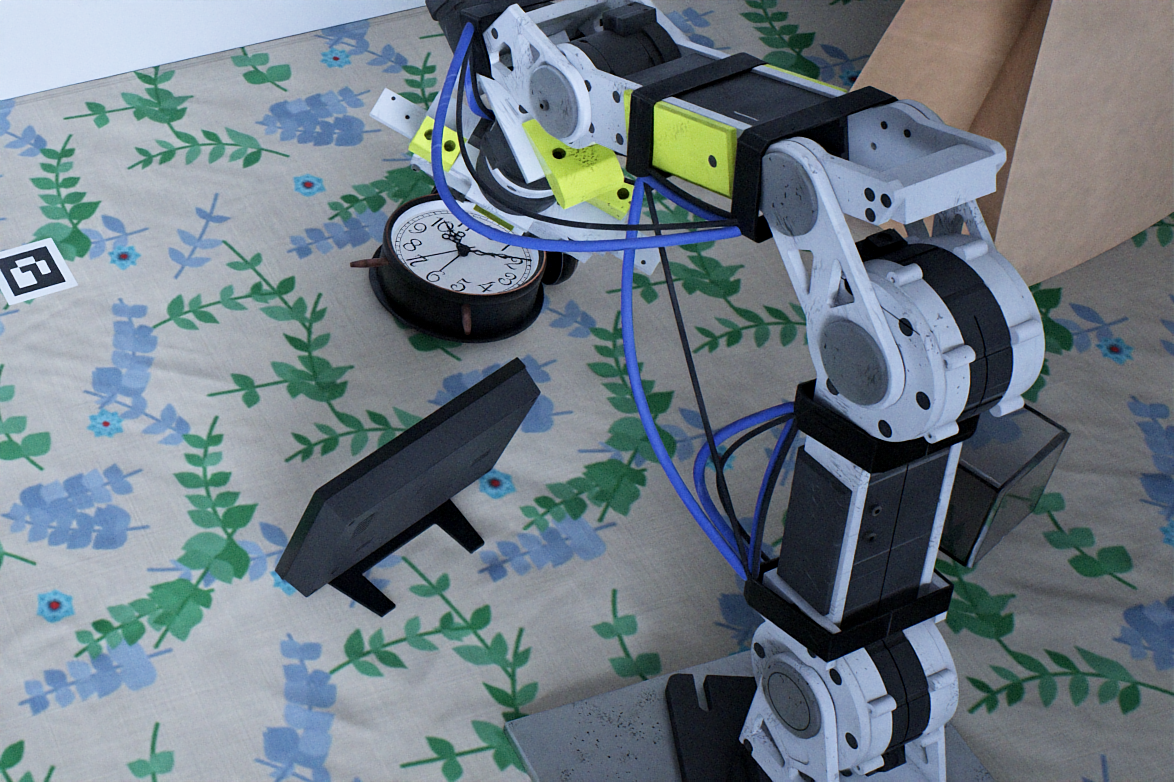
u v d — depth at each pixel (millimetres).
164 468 1475
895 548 1107
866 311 1006
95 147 1713
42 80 1755
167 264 1618
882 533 1095
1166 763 1310
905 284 1002
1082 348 1551
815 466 1083
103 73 1772
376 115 1413
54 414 1511
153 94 1759
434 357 1548
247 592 1400
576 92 1172
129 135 1723
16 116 1741
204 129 1728
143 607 1392
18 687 1348
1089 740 1321
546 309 1582
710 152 1081
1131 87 1505
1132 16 1465
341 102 1751
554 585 1403
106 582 1406
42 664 1361
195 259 1621
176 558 1420
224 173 1690
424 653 1365
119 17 1737
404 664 1360
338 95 1757
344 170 1692
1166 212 1643
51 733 1324
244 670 1357
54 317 1579
